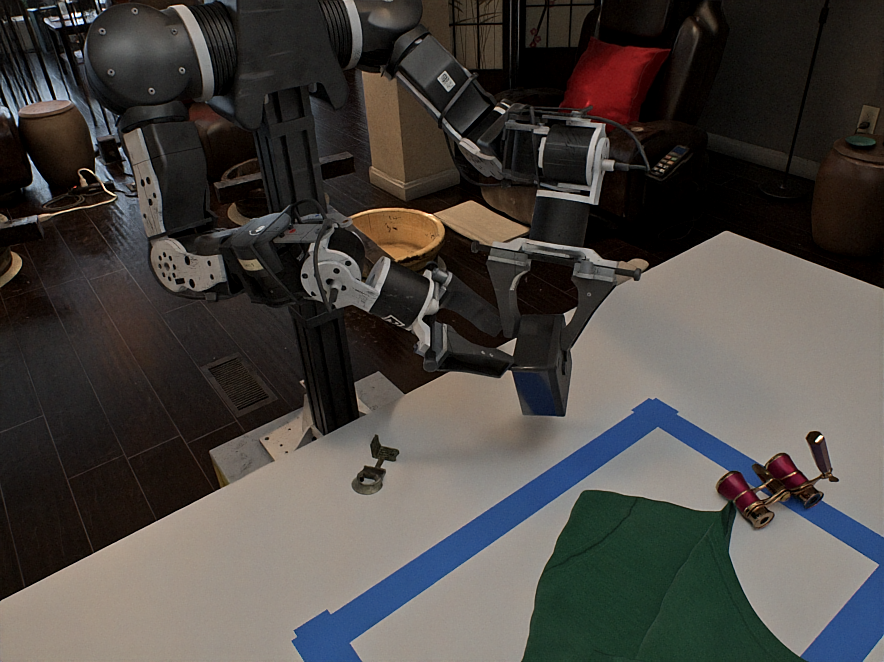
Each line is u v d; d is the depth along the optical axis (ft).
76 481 6.074
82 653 2.014
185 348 7.708
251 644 2.009
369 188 11.258
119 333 8.041
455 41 10.613
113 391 7.126
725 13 10.768
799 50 10.059
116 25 2.289
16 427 6.732
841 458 2.483
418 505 2.411
